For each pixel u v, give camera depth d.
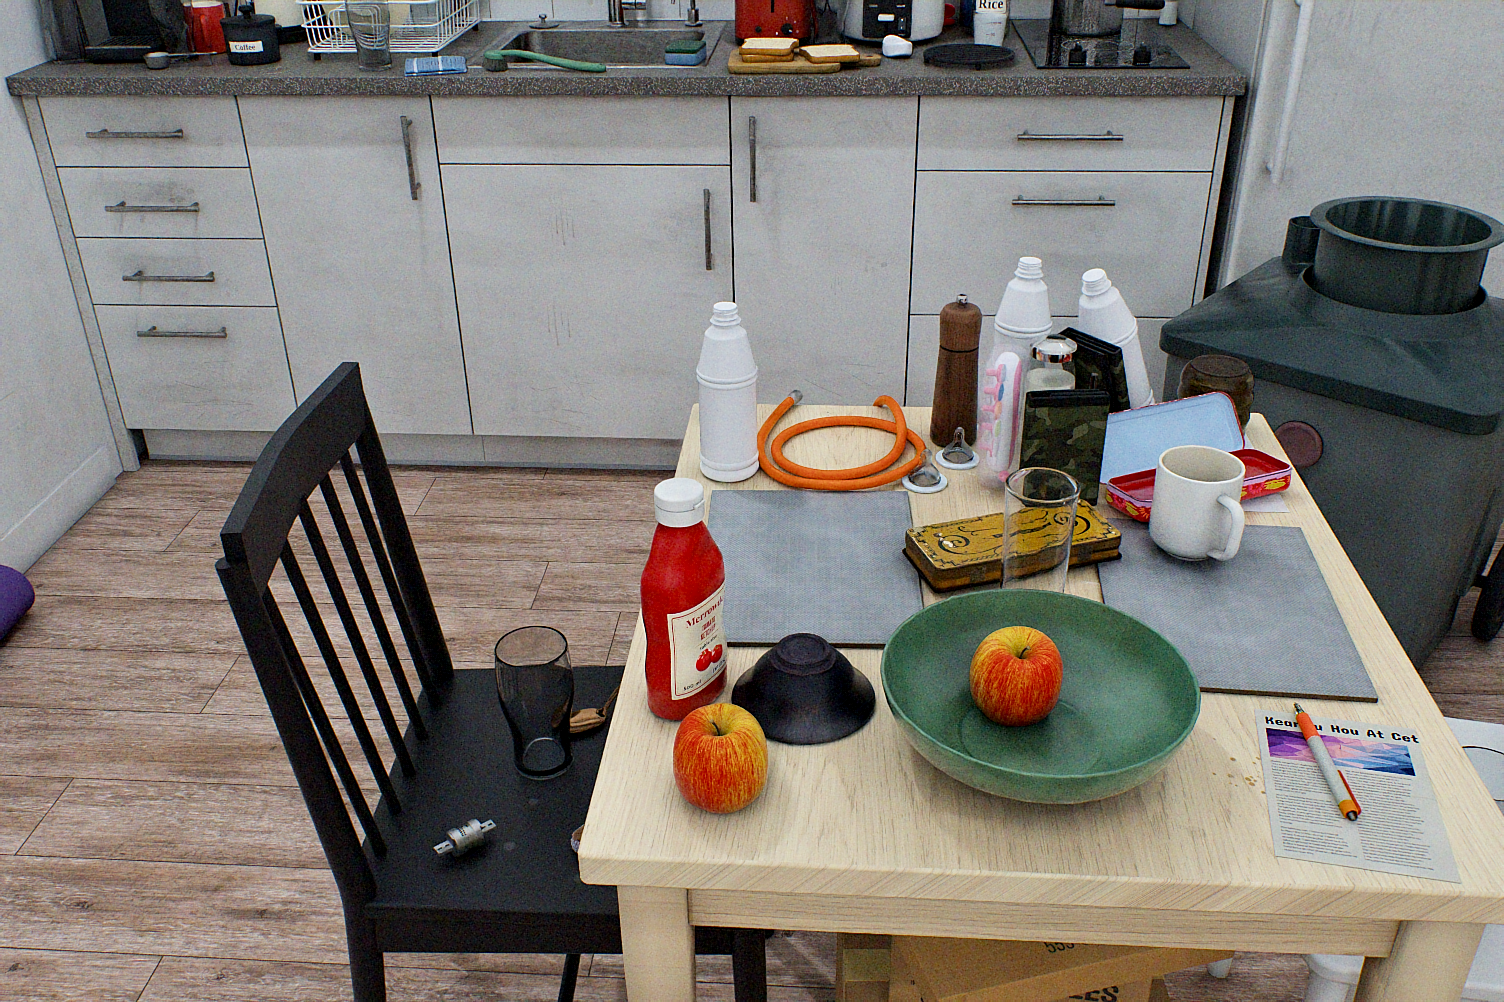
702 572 1.086
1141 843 1.002
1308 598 1.274
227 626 2.591
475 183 2.760
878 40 2.803
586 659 2.477
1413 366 2.047
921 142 2.650
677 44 2.693
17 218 2.745
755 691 1.132
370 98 2.691
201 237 2.864
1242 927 1.039
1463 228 2.197
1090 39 2.819
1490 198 2.581
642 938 1.072
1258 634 1.224
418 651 1.588
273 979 1.839
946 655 1.161
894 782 1.066
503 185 2.758
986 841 1.007
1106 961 1.321
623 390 2.965
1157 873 0.975
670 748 1.107
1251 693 1.154
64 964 1.868
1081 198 2.680
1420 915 0.966
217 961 1.869
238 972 1.851
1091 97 2.584
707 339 1.441
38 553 2.820
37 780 2.208
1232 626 1.236
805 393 2.935
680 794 1.058
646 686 1.140
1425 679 2.383
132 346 3.004
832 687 1.117
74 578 2.753
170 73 2.698
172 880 2.005
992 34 2.753
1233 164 2.674
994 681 1.085
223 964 1.864
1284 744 1.097
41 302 2.833
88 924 1.932
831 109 2.632
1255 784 1.057
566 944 1.374
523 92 2.627
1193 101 2.573
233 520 1.171
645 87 2.604
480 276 2.859
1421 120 2.520
